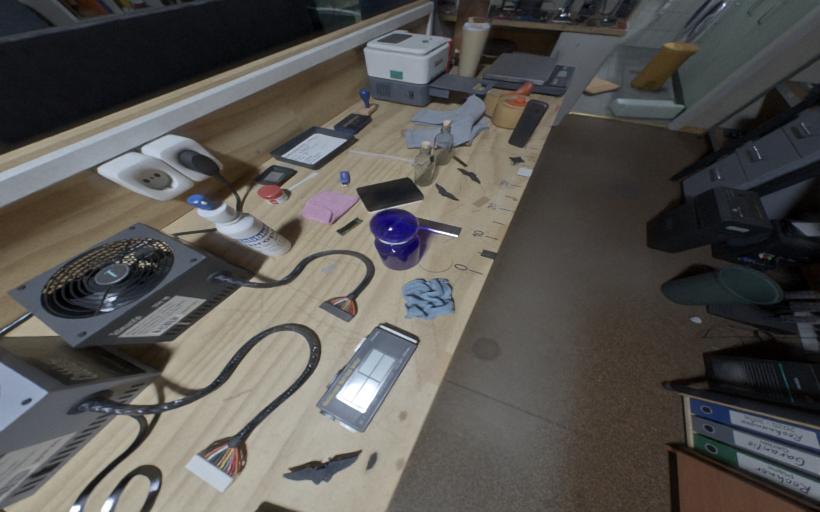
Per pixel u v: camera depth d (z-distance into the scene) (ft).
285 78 1.339
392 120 1.850
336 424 0.741
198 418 0.750
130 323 0.715
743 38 6.082
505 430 2.783
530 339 3.382
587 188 5.265
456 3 5.204
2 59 0.914
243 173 1.440
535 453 2.663
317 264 1.083
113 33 1.104
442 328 0.914
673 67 7.530
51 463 0.651
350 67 1.771
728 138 5.780
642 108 6.862
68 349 0.760
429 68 1.696
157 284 0.737
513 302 3.707
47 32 0.967
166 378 0.815
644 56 10.255
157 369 0.830
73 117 1.121
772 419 2.221
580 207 4.920
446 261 1.092
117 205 1.012
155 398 0.781
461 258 1.101
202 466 0.656
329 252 1.084
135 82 1.236
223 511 0.633
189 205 1.262
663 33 10.393
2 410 0.546
